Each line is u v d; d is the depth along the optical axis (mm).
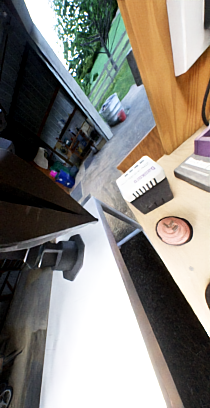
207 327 124
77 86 2070
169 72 153
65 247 362
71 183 3978
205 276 144
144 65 142
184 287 156
